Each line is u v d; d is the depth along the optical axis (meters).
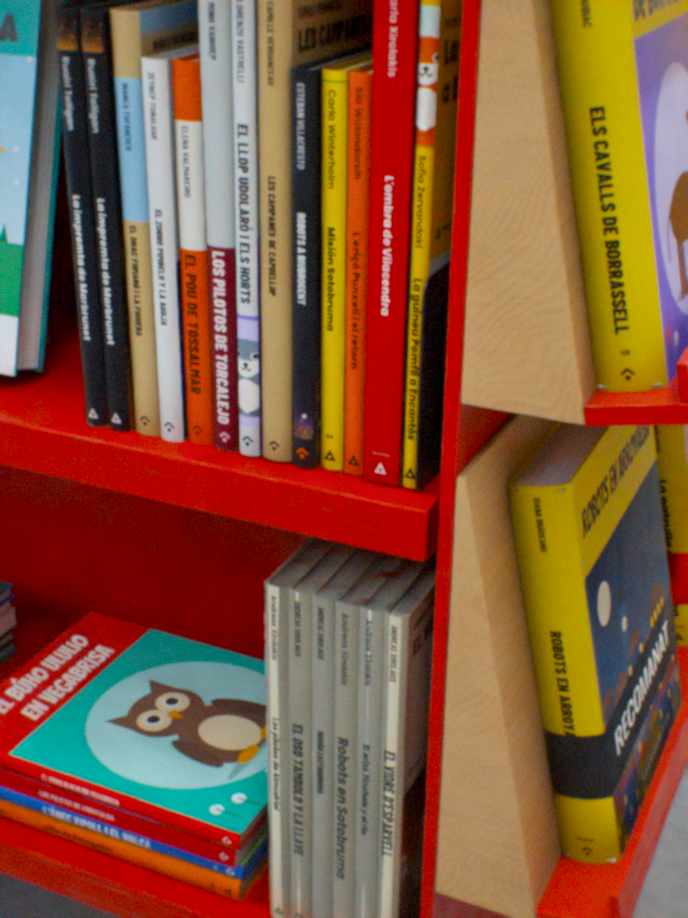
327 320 0.783
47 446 0.883
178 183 0.791
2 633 1.292
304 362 0.795
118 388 0.861
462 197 0.699
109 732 1.087
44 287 0.935
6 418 0.893
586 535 0.836
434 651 0.823
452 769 0.853
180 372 0.842
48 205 0.923
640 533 0.955
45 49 0.892
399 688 0.862
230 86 0.751
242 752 1.065
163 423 0.860
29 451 0.891
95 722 1.099
